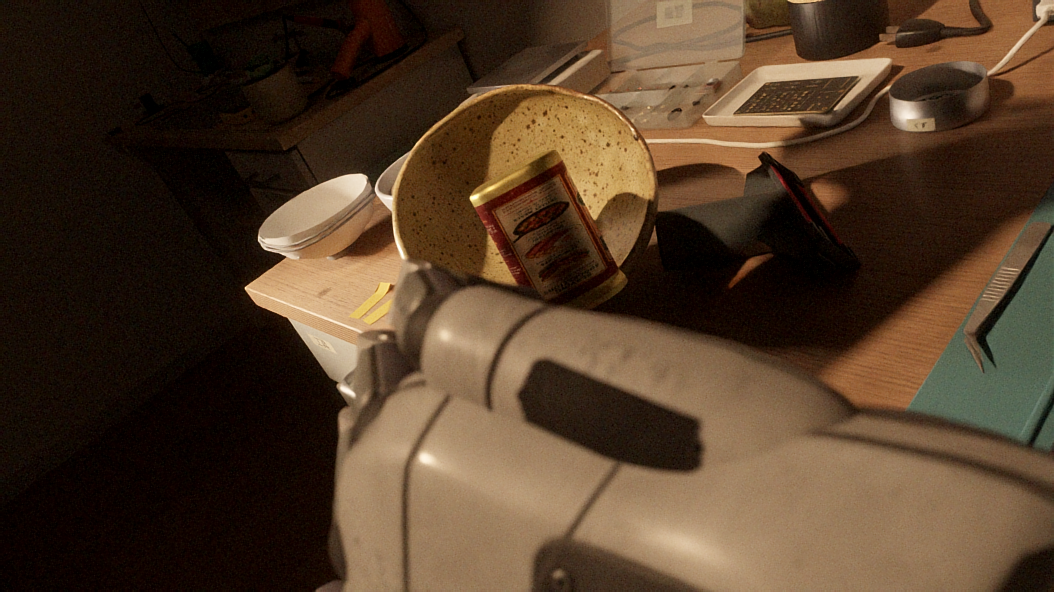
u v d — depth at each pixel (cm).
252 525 167.0
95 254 222.2
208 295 246.2
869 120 54.9
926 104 49.2
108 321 227.7
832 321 39.3
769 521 8.4
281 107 130.4
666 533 8.9
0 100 201.0
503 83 81.1
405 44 144.9
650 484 9.4
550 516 9.7
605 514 9.4
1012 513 7.5
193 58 220.3
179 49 227.6
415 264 14.9
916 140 50.3
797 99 60.9
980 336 34.4
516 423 10.6
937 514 7.7
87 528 191.6
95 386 228.5
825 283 41.9
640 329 10.4
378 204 80.3
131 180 225.1
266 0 185.5
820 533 8.1
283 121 132.9
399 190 49.6
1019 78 51.7
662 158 62.9
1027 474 7.9
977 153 46.5
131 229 227.4
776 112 60.5
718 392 9.3
